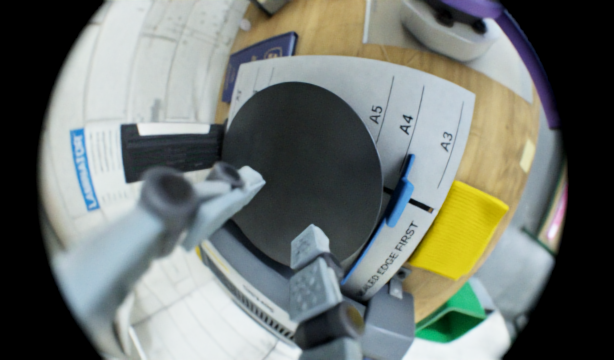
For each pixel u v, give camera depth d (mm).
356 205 104
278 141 129
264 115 131
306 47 192
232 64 261
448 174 95
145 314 254
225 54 319
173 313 358
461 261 120
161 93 228
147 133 162
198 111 346
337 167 106
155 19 101
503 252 388
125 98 151
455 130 84
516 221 326
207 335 348
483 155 99
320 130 107
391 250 135
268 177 143
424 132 101
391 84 106
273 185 141
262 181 70
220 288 604
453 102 78
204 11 180
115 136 159
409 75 94
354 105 129
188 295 483
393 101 109
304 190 125
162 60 184
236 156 164
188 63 246
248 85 192
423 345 345
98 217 143
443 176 98
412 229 120
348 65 121
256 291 173
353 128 95
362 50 154
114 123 148
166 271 373
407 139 111
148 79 180
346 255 116
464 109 73
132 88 156
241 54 242
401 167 118
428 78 85
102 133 126
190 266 485
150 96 206
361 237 106
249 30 242
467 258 114
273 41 199
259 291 170
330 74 132
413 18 80
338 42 166
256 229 171
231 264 195
